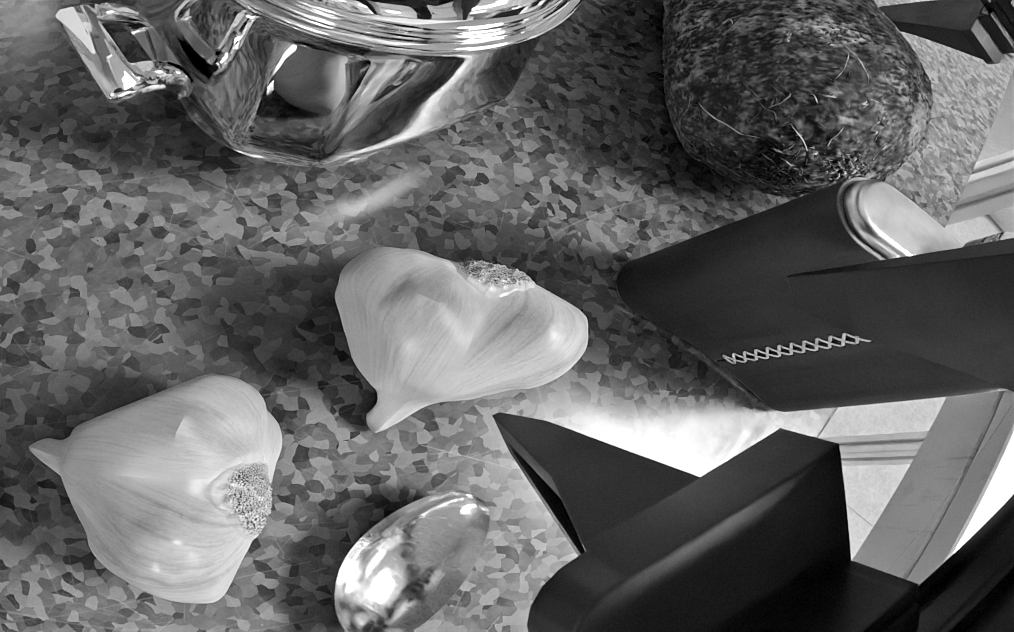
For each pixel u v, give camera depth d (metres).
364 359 0.209
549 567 0.241
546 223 0.271
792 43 0.229
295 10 0.143
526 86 0.283
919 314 0.145
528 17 0.162
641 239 0.285
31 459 0.190
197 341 0.217
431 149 0.261
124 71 0.154
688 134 0.274
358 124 0.187
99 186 0.215
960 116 0.407
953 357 0.145
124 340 0.209
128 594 0.191
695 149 0.279
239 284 0.225
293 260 0.233
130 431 0.158
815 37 0.228
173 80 0.164
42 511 0.188
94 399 0.202
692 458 0.271
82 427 0.166
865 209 0.179
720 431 0.279
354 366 0.233
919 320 0.146
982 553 0.069
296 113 0.179
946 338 0.144
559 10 0.169
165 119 0.227
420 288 0.190
